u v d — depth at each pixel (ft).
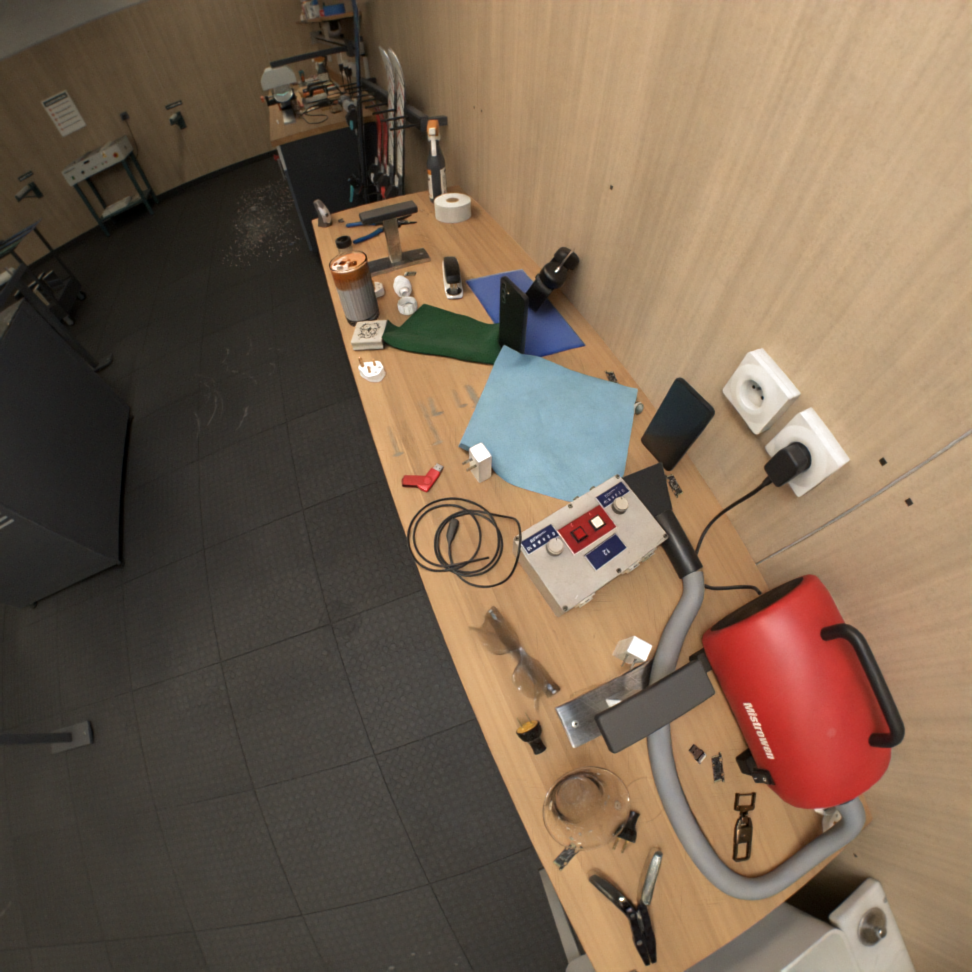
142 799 3.470
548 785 1.491
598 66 1.368
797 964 1.415
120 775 3.562
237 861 3.292
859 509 1.214
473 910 3.216
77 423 4.368
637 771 1.504
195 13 6.415
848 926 1.118
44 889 2.667
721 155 1.137
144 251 9.024
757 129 0.944
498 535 1.958
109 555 4.483
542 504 2.049
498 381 2.384
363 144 5.433
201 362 6.558
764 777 1.190
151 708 4.003
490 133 2.611
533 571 1.735
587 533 1.766
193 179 11.056
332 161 5.905
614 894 1.252
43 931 2.406
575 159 1.931
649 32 1.034
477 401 2.323
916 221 0.659
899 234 0.721
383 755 3.986
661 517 1.890
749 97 0.893
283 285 7.489
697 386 1.911
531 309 2.680
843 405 1.156
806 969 1.337
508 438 2.208
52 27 4.792
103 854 3.053
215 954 2.708
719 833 1.349
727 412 1.775
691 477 2.125
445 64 2.623
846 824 1.051
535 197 2.523
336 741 4.029
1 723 3.570
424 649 4.516
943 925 0.839
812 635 1.140
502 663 1.721
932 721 0.981
